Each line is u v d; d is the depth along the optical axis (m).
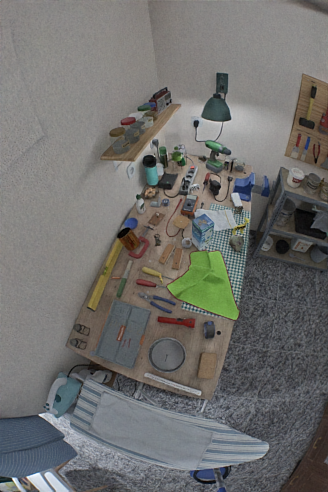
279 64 0.687
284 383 1.197
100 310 0.868
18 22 0.134
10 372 0.449
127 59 0.684
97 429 0.546
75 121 0.585
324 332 1.372
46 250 0.629
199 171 1.351
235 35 0.626
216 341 0.753
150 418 0.588
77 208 0.752
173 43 0.781
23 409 0.463
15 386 0.457
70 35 0.337
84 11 0.289
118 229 1.134
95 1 0.278
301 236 1.421
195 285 0.889
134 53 0.705
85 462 0.818
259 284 1.752
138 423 0.573
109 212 0.999
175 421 0.578
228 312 0.816
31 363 0.568
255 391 1.212
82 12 0.287
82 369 0.967
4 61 0.209
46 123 0.469
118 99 0.768
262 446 0.436
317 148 1.015
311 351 1.304
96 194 0.853
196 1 0.459
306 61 0.576
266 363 1.338
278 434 0.897
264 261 1.878
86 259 0.889
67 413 0.650
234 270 0.924
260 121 1.083
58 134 0.536
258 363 1.352
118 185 1.017
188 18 0.593
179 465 0.430
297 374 1.215
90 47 0.452
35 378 0.579
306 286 1.667
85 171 0.737
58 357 0.746
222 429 0.534
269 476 0.562
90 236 0.884
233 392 1.240
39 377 0.605
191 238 1.047
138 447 0.479
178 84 1.043
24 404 0.478
